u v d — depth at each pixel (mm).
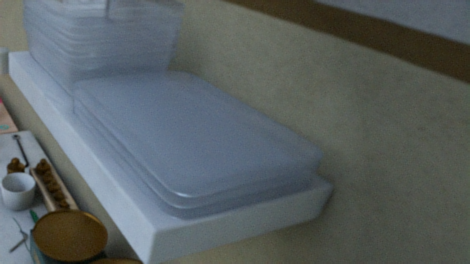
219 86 476
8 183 999
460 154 255
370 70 305
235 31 436
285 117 393
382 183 311
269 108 410
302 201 343
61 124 456
